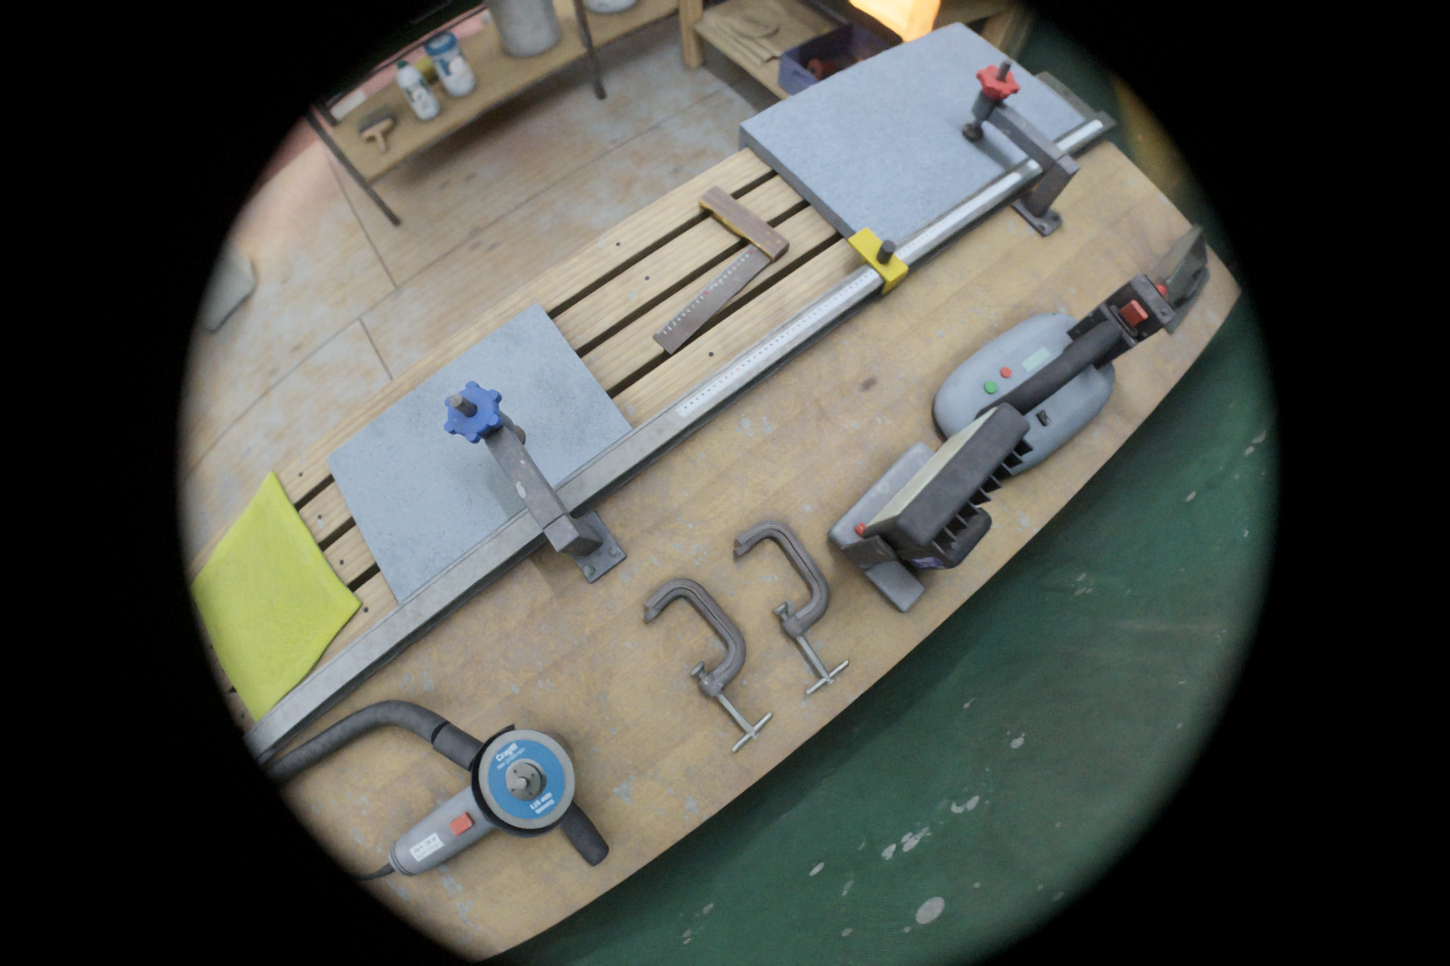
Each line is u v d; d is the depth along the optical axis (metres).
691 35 1.763
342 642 0.620
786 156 0.763
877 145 0.770
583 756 0.589
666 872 0.668
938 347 0.715
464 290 1.673
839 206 0.739
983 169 0.760
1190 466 0.593
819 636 0.622
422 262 1.705
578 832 0.532
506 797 0.508
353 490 0.649
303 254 1.735
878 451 0.679
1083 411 0.636
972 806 0.379
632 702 0.605
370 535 0.634
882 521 0.469
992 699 0.507
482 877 0.551
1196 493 0.527
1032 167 0.745
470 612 0.631
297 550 0.645
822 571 0.641
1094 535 0.664
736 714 0.583
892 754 0.554
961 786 0.413
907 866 0.366
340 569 0.643
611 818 0.572
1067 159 0.666
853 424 0.688
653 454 0.674
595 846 0.532
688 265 0.749
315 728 0.591
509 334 0.702
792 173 0.759
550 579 0.641
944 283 0.741
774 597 0.634
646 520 0.658
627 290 0.739
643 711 0.602
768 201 0.777
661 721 0.600
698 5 1.657
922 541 0.416
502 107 1.888
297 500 0.667
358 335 1.639
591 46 1.654
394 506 0.644
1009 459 0.455
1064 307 0.732
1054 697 0.429
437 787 0.577
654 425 0.642
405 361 1.612
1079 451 0.677
